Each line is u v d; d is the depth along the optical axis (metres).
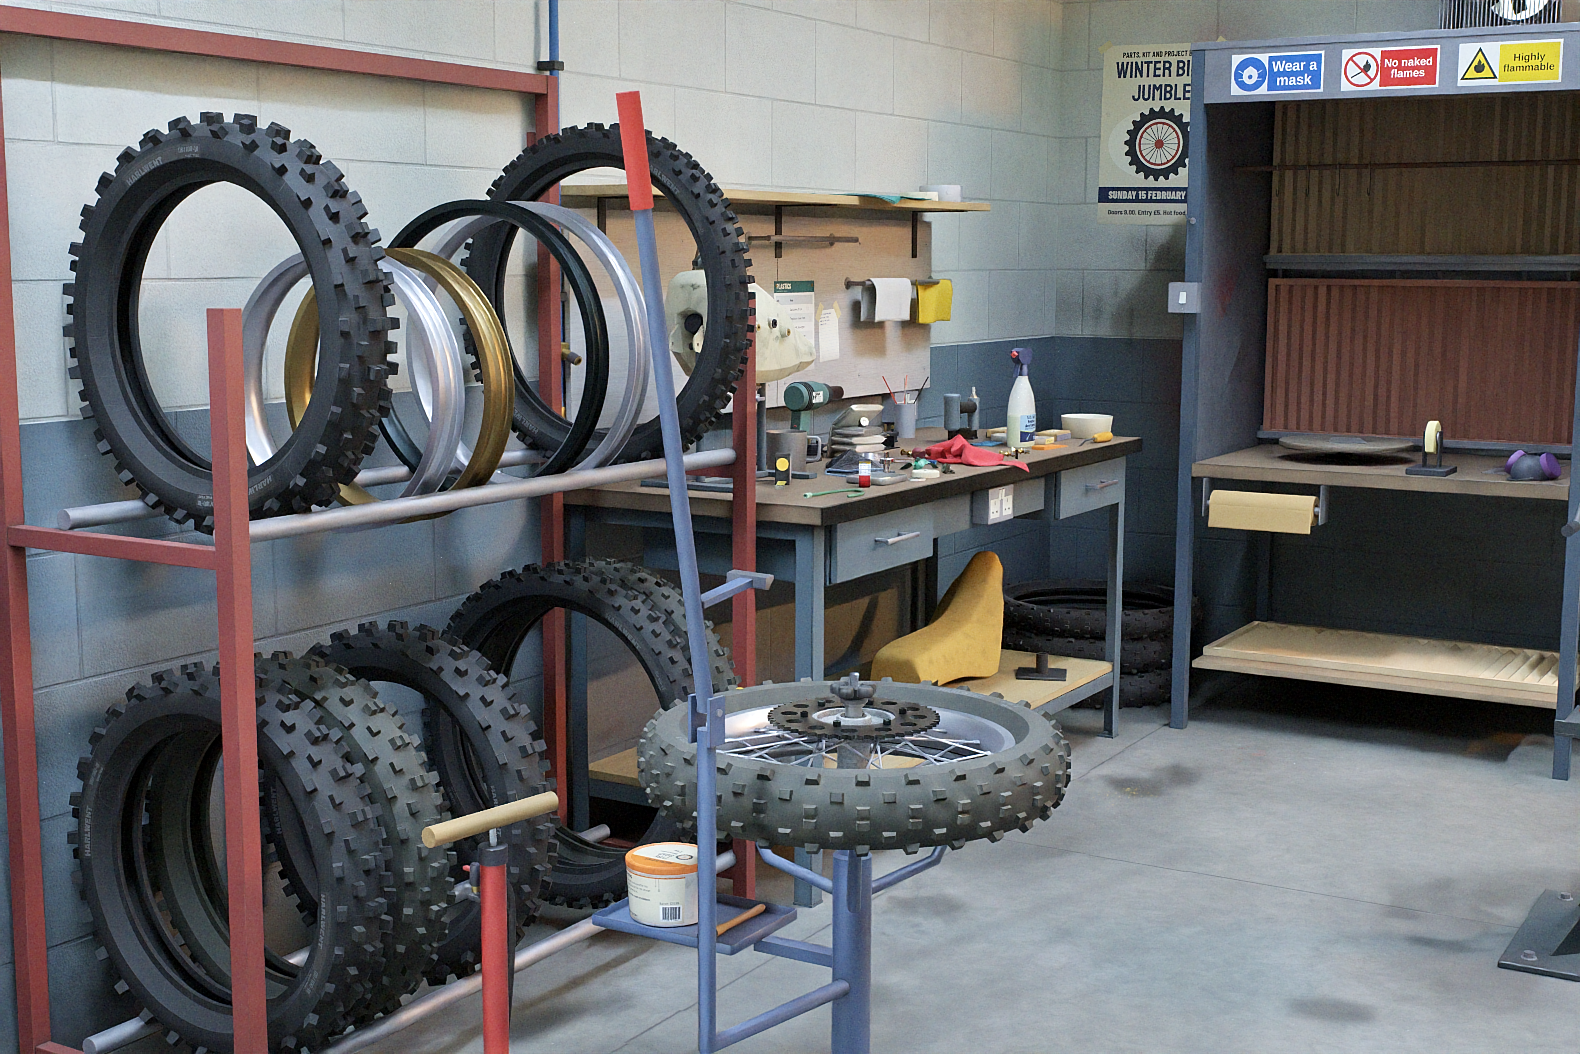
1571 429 5.764
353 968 2.995
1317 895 4.287
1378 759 5.447
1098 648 5.990
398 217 3.891
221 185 3.491
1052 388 6.787
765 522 4.140
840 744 2.839
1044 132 6.565
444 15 3.963
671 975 3.797
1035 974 3.809
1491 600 6.116
